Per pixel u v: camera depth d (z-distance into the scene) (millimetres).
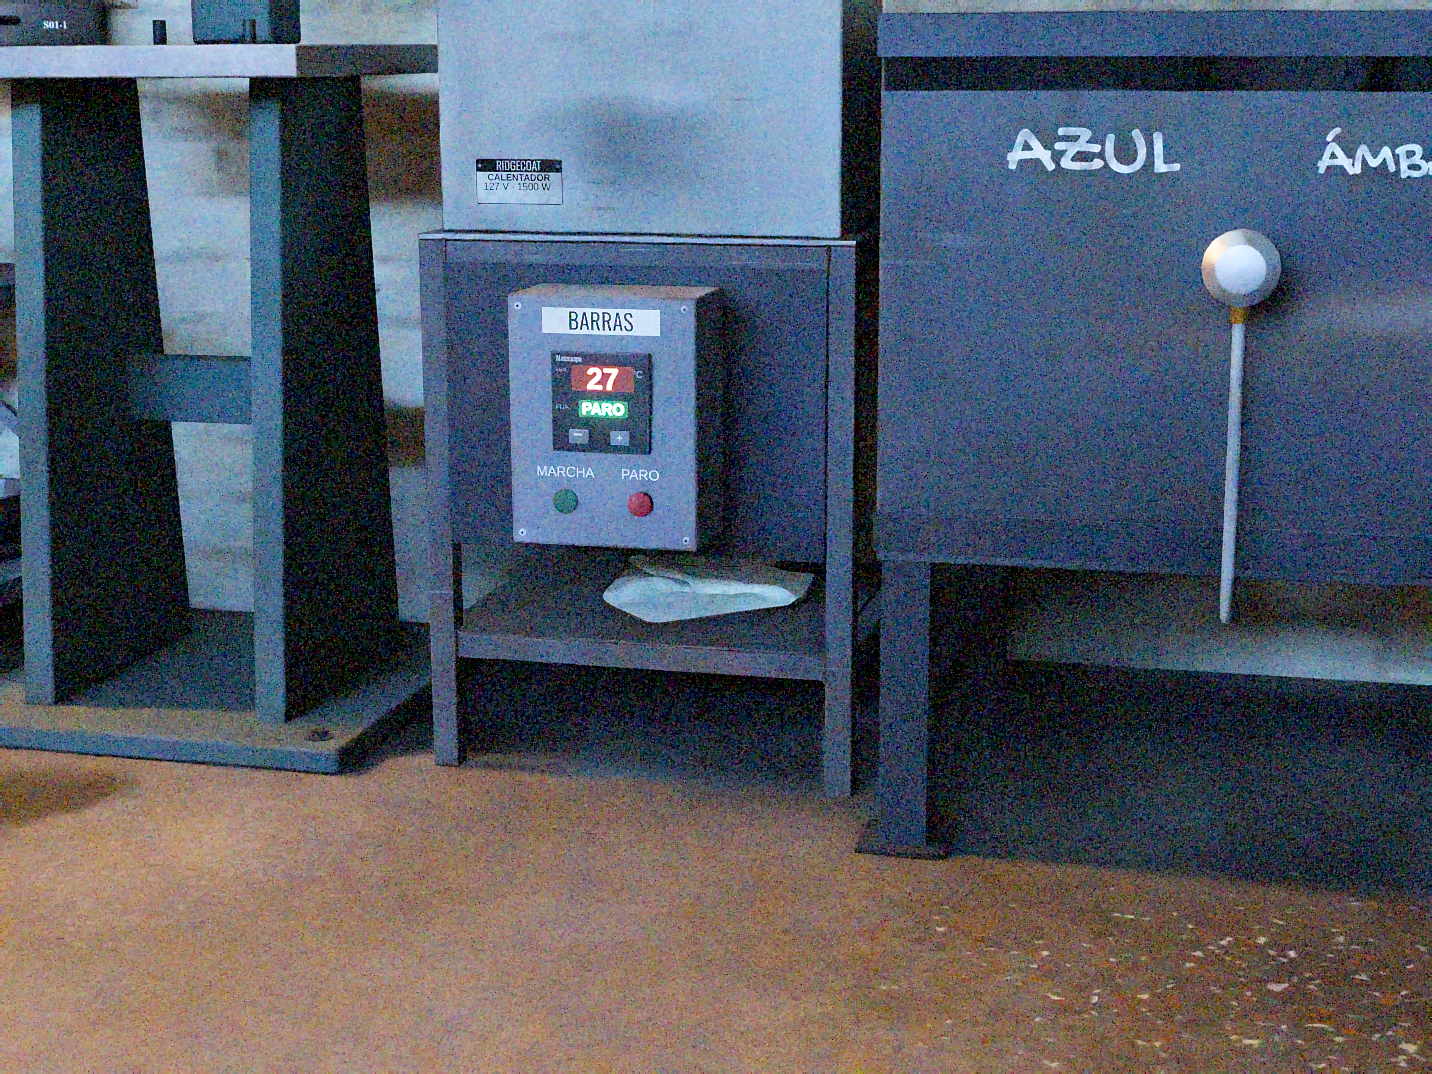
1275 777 2505
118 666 2837
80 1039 1853
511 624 2543
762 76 2323
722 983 1960
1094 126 2085
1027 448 2162
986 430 2168
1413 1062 1801
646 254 2373
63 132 2647
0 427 3299
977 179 2121
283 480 2581
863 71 2413
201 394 2800
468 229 2437
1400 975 1970
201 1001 1927
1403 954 2015
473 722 2722
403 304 3095
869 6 2428
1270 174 2054
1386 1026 1867
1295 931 2069
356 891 2177
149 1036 1858
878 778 2276
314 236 2628
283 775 2526
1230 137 2056
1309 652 2885
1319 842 2300
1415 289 2043
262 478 2585
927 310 2159
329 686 2734
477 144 2414
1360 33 2007
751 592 2667
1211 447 2118
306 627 2660
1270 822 2360
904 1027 1871
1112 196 2094
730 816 2386
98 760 2581
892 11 2109
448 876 2216
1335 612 2872
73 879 2211
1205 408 2112
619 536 2324
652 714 2752
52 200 2631
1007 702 2796
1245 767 2540
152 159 3144
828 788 2445
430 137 3042
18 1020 1889
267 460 2580
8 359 3268
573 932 2075
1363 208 2040
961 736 2659
